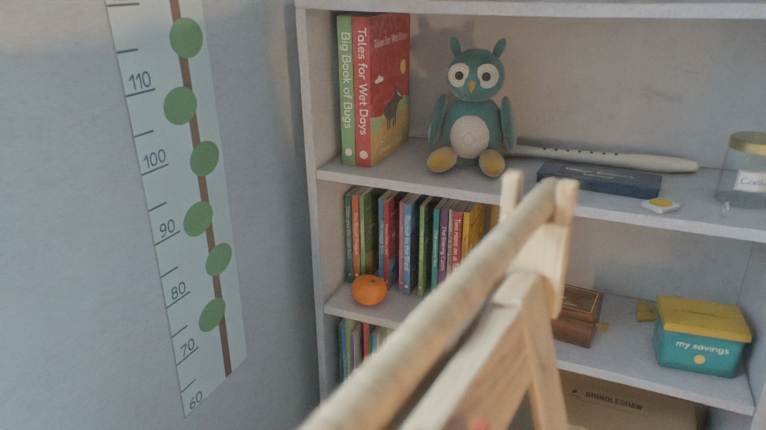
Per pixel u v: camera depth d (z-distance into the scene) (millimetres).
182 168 819
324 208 1075
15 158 600
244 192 967
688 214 842
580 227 1153
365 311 1115
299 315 1218
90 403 739
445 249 1100
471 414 268
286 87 1038
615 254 1148
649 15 744
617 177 925
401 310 1118
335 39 1017
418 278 1148
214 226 904
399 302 1144
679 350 950
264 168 1011
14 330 629
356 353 1187
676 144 1033
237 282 985
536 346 343
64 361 693
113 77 693
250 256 1012
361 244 1173
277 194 1063
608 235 1139
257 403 1115
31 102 607
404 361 201
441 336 220
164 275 819
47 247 648
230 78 890
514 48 1070
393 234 1157
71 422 718
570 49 1037
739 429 960
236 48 893
